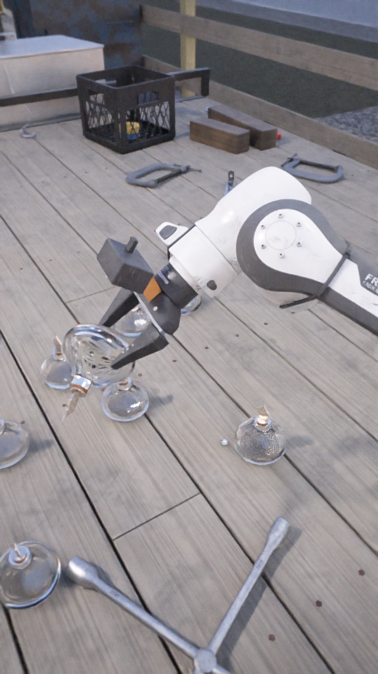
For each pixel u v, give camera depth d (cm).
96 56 271.9
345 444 105.6
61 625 78.5
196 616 79.6
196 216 186.1
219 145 238.5
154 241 171.8
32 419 110.8
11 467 101.1
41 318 138.7
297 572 84.9
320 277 52.2
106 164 225.3
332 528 91.1
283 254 52.0
